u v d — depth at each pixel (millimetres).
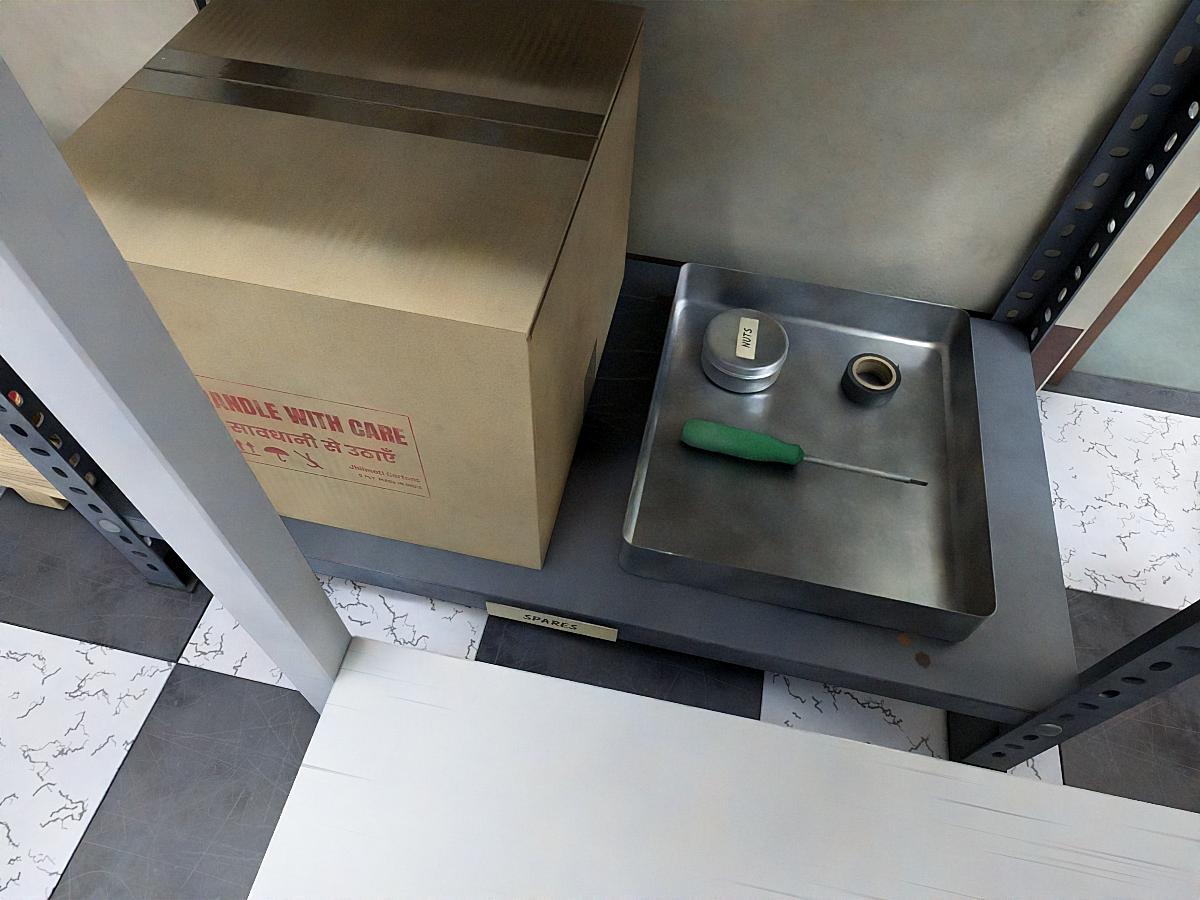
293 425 493
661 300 757
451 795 409
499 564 590
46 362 219
